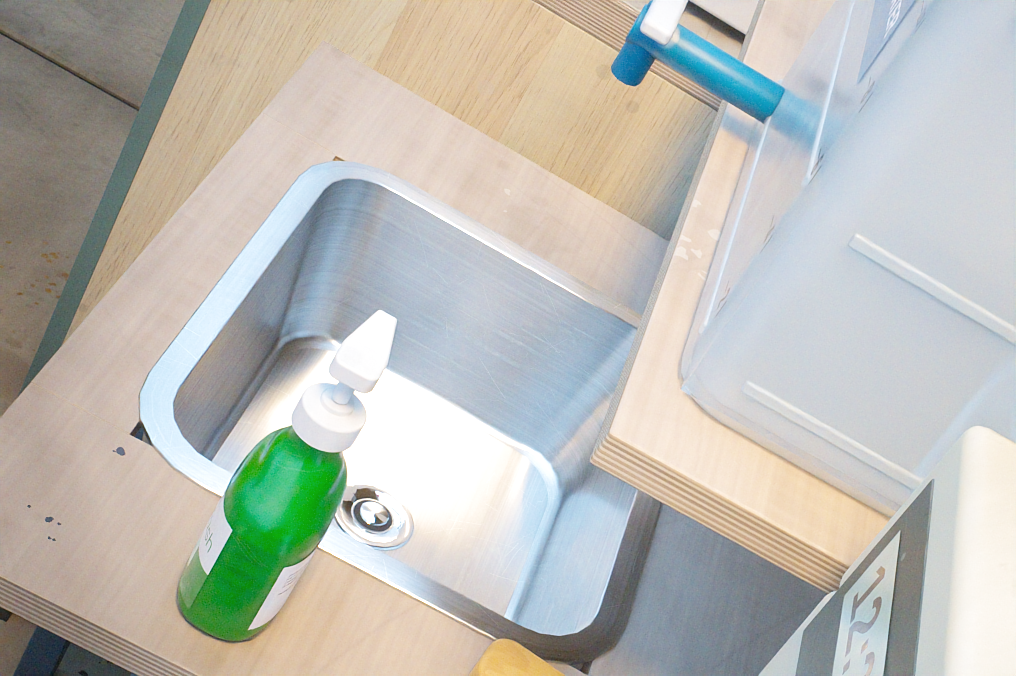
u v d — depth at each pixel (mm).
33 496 871
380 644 919
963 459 662
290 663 881
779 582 1122
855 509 790
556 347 1240
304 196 1141
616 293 1252
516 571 1184
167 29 2635
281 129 1184
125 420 936
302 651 890
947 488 659
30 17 2488
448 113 1302
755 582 1110
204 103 1440
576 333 1235
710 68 940
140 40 2582
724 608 1078
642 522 1089
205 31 1405
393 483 1182
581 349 1240
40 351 1603
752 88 944
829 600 717
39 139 2322
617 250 1291
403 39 1385
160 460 929
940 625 593
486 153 1291
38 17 2497
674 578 1073
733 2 1367
